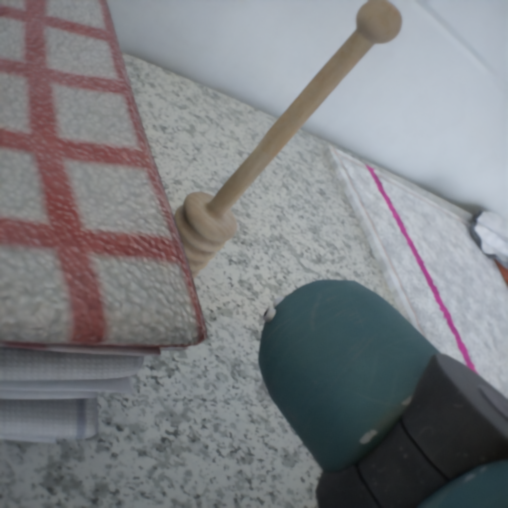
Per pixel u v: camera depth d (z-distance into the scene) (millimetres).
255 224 231
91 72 143
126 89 147
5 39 130
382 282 273
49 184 106
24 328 80
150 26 277
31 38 137
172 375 149
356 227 297
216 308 179
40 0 152
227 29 294
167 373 148
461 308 311
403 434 73
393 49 339
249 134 289
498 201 547
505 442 63
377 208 327
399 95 377
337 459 80
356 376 81
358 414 78
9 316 79
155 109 242
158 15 273
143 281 102
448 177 481
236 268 201
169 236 118
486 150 464
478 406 67
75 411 111
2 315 78
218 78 321
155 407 138
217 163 245
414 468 69
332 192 308
